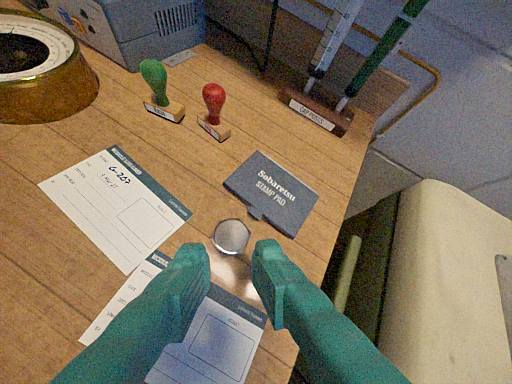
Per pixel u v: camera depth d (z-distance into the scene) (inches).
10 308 4.98
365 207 22.12
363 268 10.74
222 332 5.78
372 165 17.40
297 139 10.66
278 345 6.01
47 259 5.62
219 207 7.67
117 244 6.16
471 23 8.86
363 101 13.24
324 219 8.62
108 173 7.18
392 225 10.78
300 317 2.53
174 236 6.76
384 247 10.23
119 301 5.54
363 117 13.36
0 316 4.87
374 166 17.36
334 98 13.60
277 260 3.89
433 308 6.83
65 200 6.41
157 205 7.04
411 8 7.02
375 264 10.08
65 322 5.10
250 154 9.34
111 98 8.89
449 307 6.92
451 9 8.87
